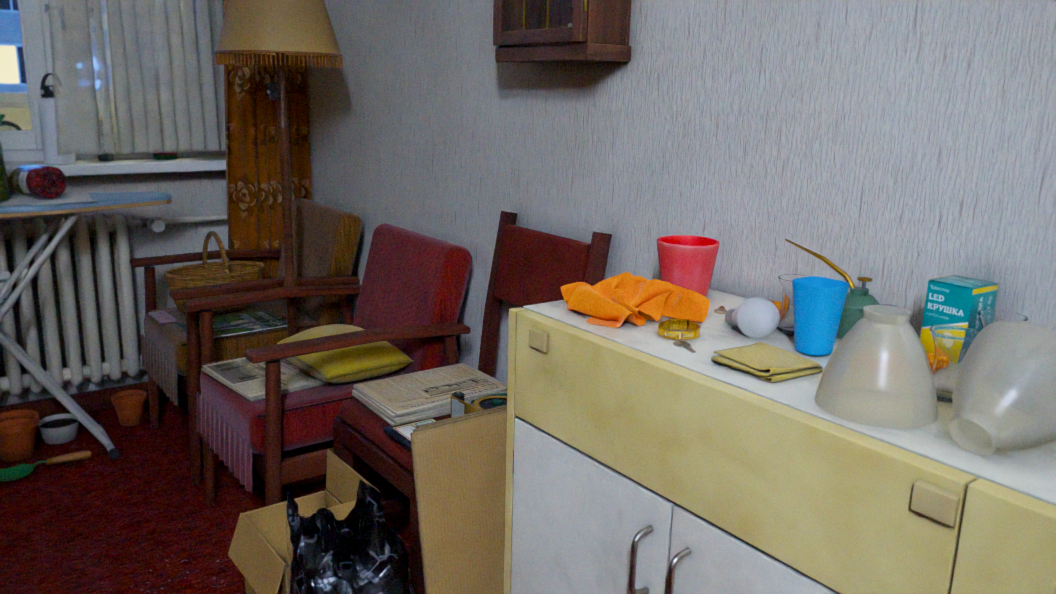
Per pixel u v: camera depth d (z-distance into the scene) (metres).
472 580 1.627
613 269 1.793
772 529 0.985
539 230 1.990
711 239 1.501
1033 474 0.810
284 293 2.353
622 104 1.710
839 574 0.917
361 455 1.784
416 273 2.219
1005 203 1.132
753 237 1.482
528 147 1.986
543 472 1.355
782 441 0.958
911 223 1.243
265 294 2.323
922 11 1.192
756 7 1.418
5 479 2.477
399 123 2.489
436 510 1.575
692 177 1.580
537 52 1.731
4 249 2.661
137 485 2.471
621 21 1.649
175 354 2.429
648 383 1.128
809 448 0.929
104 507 2.340
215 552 2.128
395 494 2.451
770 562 0.994
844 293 1.140
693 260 1.438
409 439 1.675
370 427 1.745
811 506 0.936
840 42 1.301
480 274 2.226
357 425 1.787
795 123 1.384
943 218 1.203
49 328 2.776
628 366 1.157
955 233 1.192
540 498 1.371
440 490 1.579
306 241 2.803
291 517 1.489
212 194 3.121
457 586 1.608
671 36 1.581
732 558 1.042
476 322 2.271
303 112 3.017
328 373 2.033
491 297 2.040
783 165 1.413
